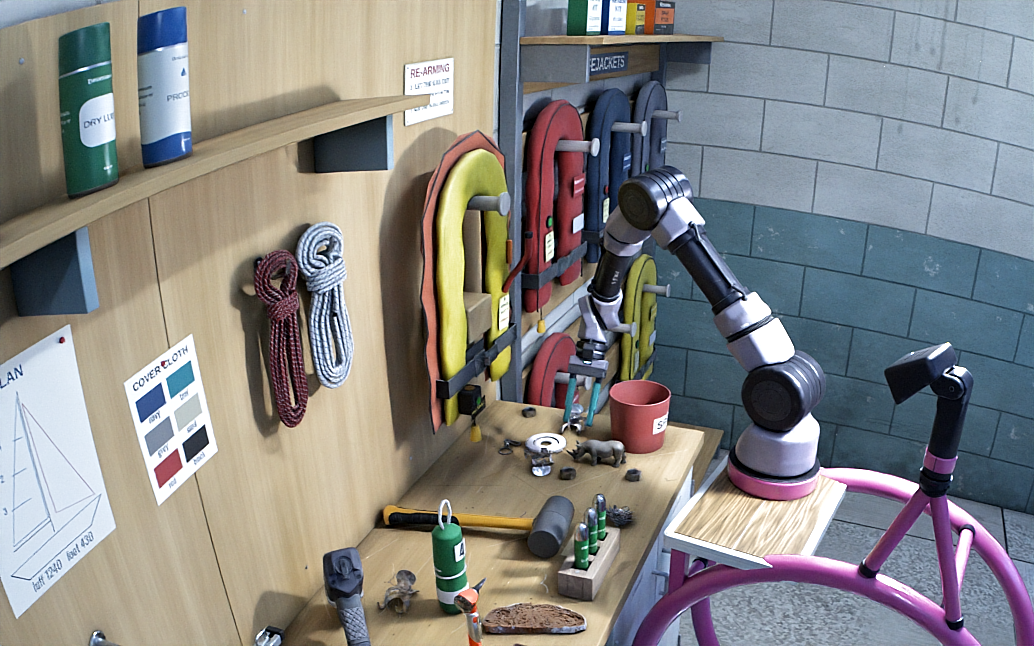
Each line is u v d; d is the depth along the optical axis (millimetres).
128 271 882
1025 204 2834
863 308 3294
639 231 1541
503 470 1942
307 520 1486
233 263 1089
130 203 674
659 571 1911
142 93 702
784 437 1567
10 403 749
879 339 3358
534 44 1844
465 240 1805
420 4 1286
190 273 1004
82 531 928
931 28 2498
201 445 1140
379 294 1526
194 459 1132
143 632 1094
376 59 1236
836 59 2677
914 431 3567
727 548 1504
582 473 1948
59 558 894
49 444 833
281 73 1019
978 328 3208
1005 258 2995
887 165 2898
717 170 3079
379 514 1754
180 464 1102
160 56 677
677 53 2734
